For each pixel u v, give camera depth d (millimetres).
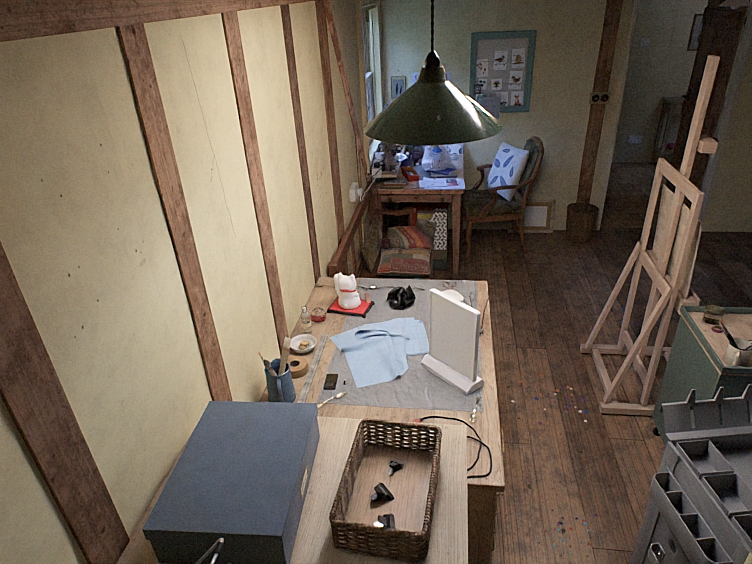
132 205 1121
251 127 1739
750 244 4647
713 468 1398
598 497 2470
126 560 1089
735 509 1289
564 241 4879
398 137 1104
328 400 1849
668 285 2557
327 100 2745
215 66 1487
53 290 905
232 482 1112
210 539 1021
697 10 5909
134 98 1117
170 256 1277
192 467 1152
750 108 4360
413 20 4364
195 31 1369
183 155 1325
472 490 1571
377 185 4166
